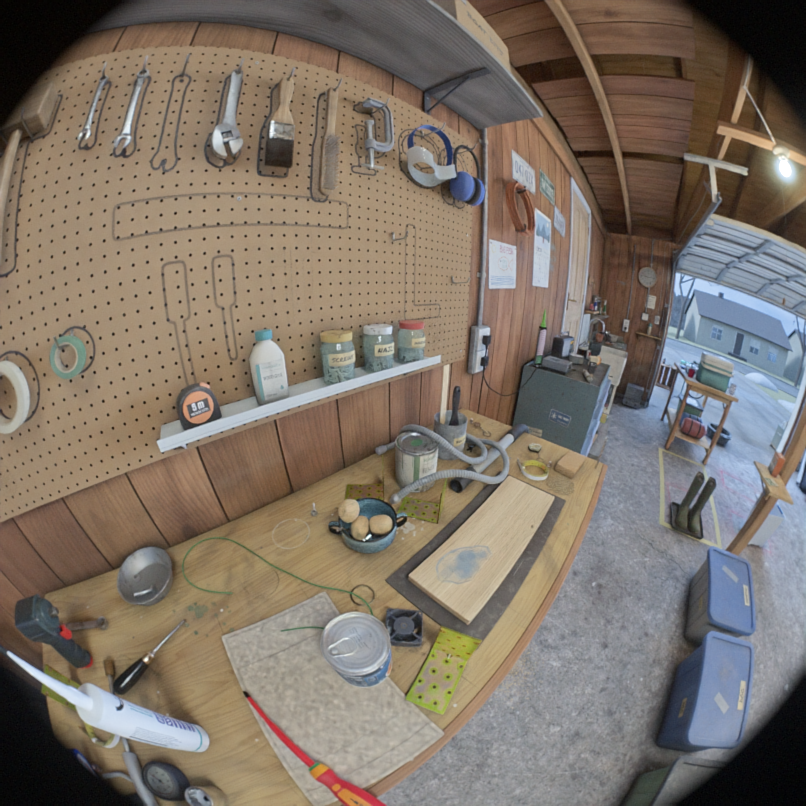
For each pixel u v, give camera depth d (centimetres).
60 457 22.0
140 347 31.4
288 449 61.6
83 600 21.0
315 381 57.2
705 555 98.2
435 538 53.9
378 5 16.6
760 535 76.1
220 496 51.1
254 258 41.2
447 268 78.3
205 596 35.2
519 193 96.3
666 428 265.9
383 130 46.9
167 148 21.6
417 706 23.4
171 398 37.5
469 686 25.9
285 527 54.8
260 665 26.2
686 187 145.8
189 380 39.3
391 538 50.1
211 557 43.7
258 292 44.0
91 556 27.6
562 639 86.1
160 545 41.1
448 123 61.0
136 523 36.6
